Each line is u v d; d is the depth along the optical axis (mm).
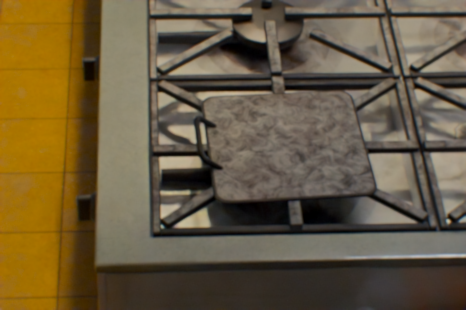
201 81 2021
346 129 1918
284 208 1894
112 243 1754
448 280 1792
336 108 1953
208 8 2137
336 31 2215
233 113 1936
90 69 2189
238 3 2265
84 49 3527
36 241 2993
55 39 3555
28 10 3648
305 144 1890
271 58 2045
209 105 1947
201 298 1784
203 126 2021
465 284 1800
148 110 1961
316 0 2280
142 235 1767
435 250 1766
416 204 1880
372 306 1818
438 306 1827
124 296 1771
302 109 1948
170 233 1769
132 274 1744
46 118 3311
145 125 1934
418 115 1969
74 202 3091
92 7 3670
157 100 1974
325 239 1774
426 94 2099
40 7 3661
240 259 1741
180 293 1775
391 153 1906
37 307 2847
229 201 1798
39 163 3187
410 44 2196
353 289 1792
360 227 1789
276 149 1880
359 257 1752
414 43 2199
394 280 1785
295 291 1787
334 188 1824
